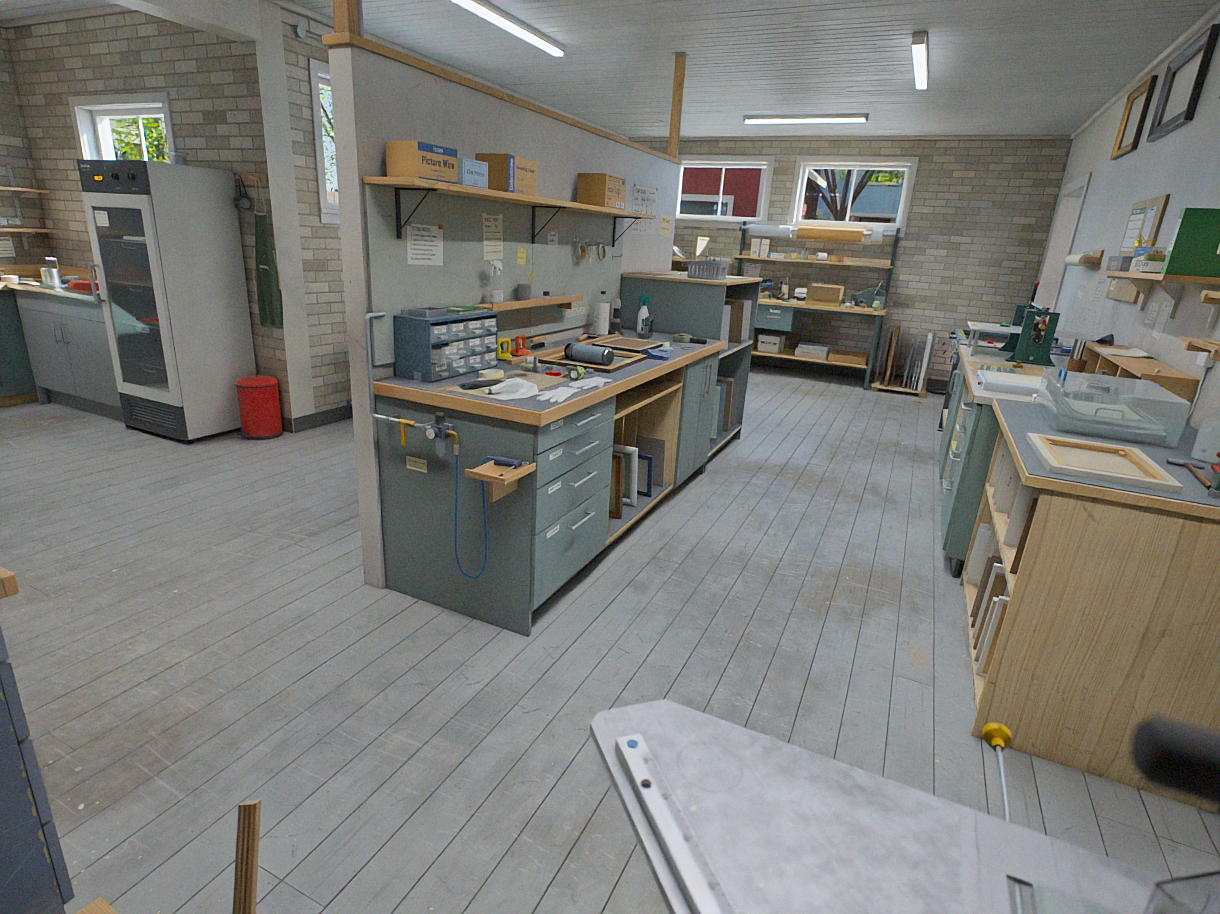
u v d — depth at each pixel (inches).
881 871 24.09
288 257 173.34
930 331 301.42
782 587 117.56
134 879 59.32
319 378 189.86
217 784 69.73
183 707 80.27
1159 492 69.48
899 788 27.90
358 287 93.94
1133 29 143.27
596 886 61.31
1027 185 271.77
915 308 301.60
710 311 161.95
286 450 171.38
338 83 86.19
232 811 66.68
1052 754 79.96
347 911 57.70
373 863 62.18
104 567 110.35
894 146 288.47
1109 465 77.45
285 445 175.10
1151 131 152.33
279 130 164.32
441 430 91.52
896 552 134.30
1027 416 100.47
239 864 36.39
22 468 149.29
